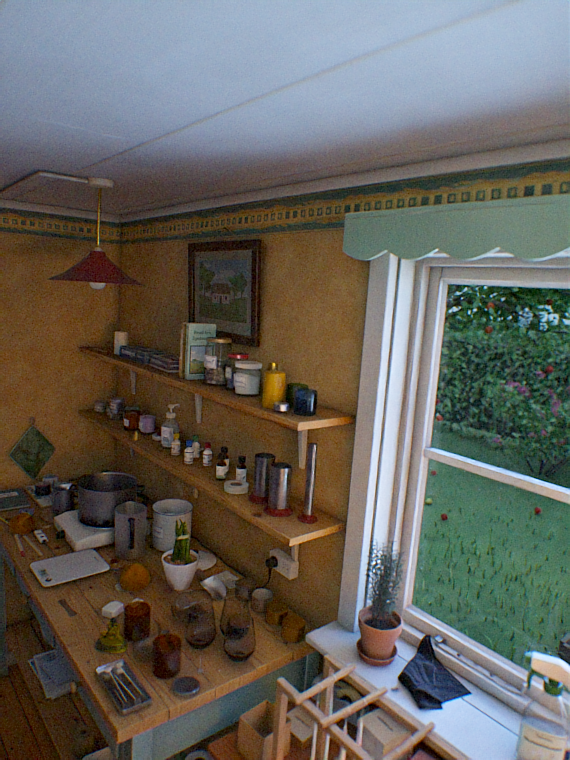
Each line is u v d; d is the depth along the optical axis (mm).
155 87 866
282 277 1636
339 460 1480
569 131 927
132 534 1814
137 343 2462
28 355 2384
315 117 968
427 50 674
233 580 1786
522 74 719
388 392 1338
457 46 656
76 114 1030
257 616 1595
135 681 1282
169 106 956
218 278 1877
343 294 1441
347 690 1350
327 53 704
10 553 1857
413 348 1349
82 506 1967
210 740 1732
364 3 574
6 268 2270
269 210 1670
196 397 2023
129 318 2520
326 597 1545
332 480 1505
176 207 2098
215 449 1977
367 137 1066
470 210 1030
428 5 567
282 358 1653
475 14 576
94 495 1938
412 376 1357
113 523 1969
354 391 1426
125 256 2528
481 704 1184
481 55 675
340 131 1040
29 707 2284
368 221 1232
